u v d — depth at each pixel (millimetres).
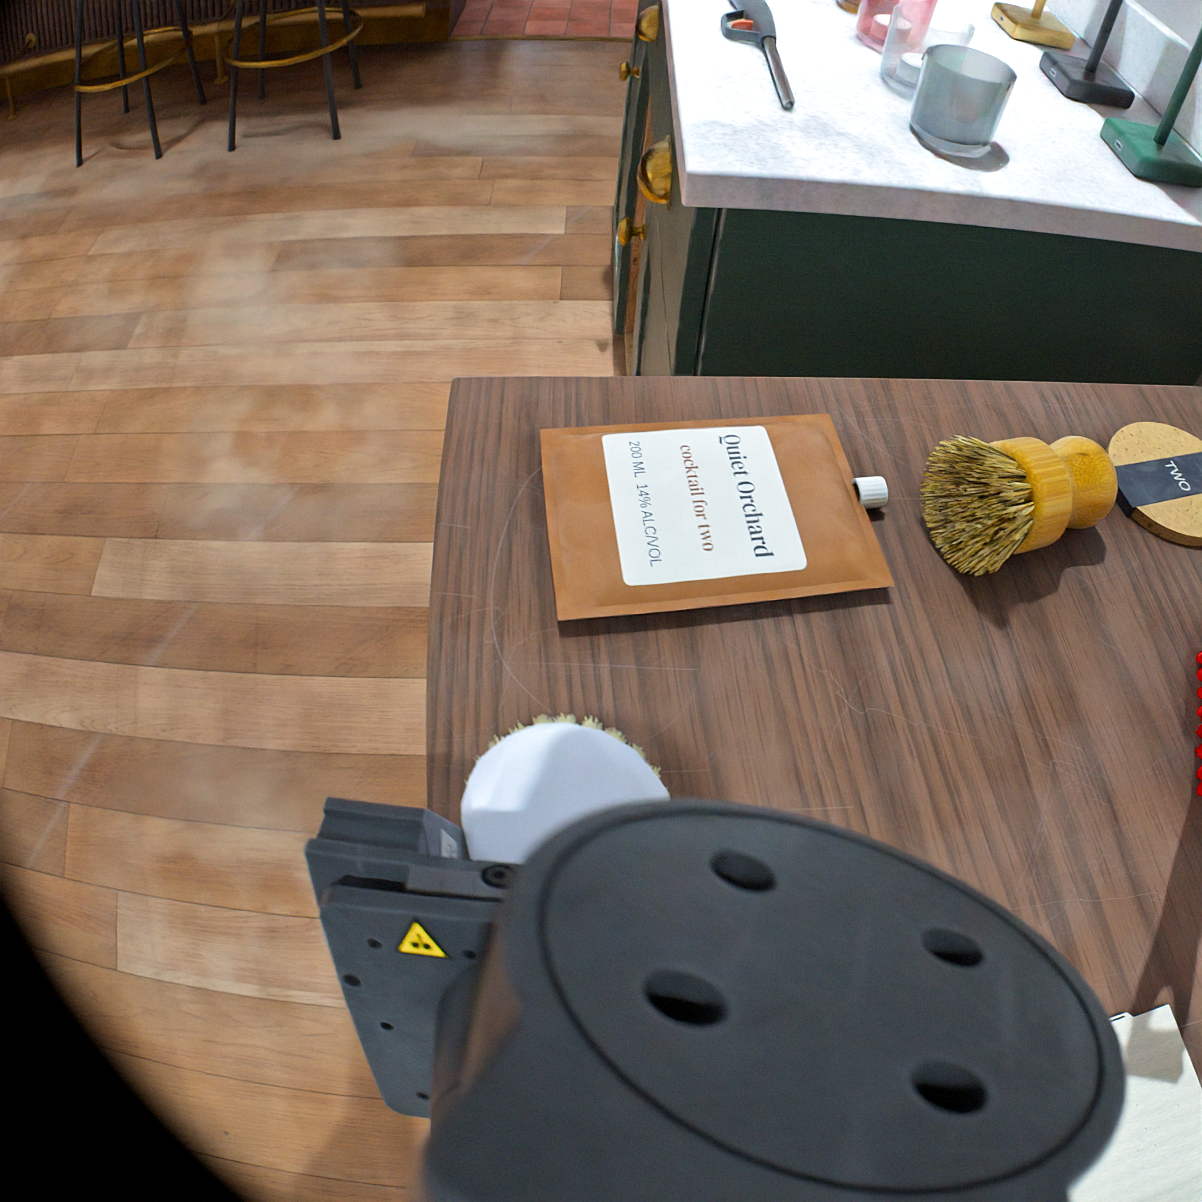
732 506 409
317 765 1008
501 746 235
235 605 1121
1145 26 875
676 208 704
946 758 363
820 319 693
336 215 1825
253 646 1089
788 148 610
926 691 384
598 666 352
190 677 1011
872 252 657
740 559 390
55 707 864
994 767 365
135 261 1541
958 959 85
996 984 77
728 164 576
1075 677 408
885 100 709
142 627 1026
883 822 336
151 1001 658
